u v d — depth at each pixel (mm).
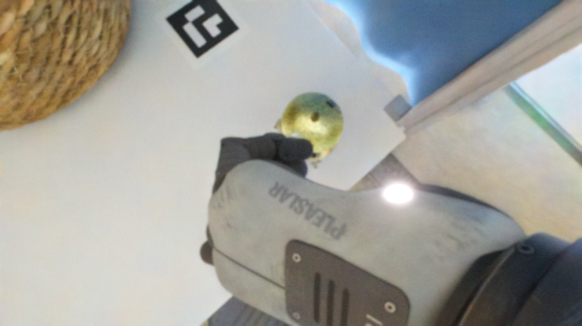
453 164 794
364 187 1126
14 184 314
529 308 61
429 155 856
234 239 118
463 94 232
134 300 305
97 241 310
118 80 332
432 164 880
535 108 488
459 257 78
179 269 311
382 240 87
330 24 767
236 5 348
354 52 774
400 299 81
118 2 290
